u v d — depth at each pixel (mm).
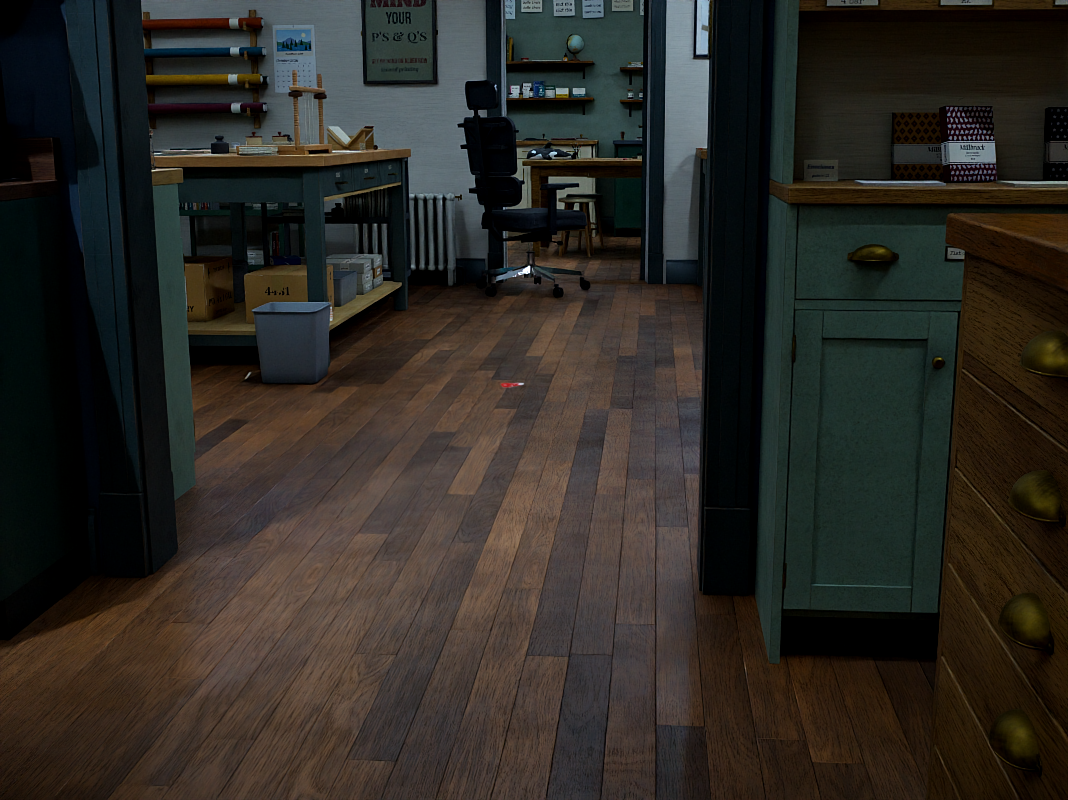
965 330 1171
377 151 6148
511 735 2107
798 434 2285
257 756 2037
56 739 2094
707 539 2713
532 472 3729
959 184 2267
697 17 7878
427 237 8263
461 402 4689
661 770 1988
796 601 2352
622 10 11876
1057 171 2421
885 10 2212
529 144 11701
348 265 6495
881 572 2332
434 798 1907
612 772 1983
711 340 2627
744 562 2716
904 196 2164
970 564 1139
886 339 2240
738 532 2703
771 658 2382
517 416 4458
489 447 4023
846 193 2172
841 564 2336
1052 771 896
